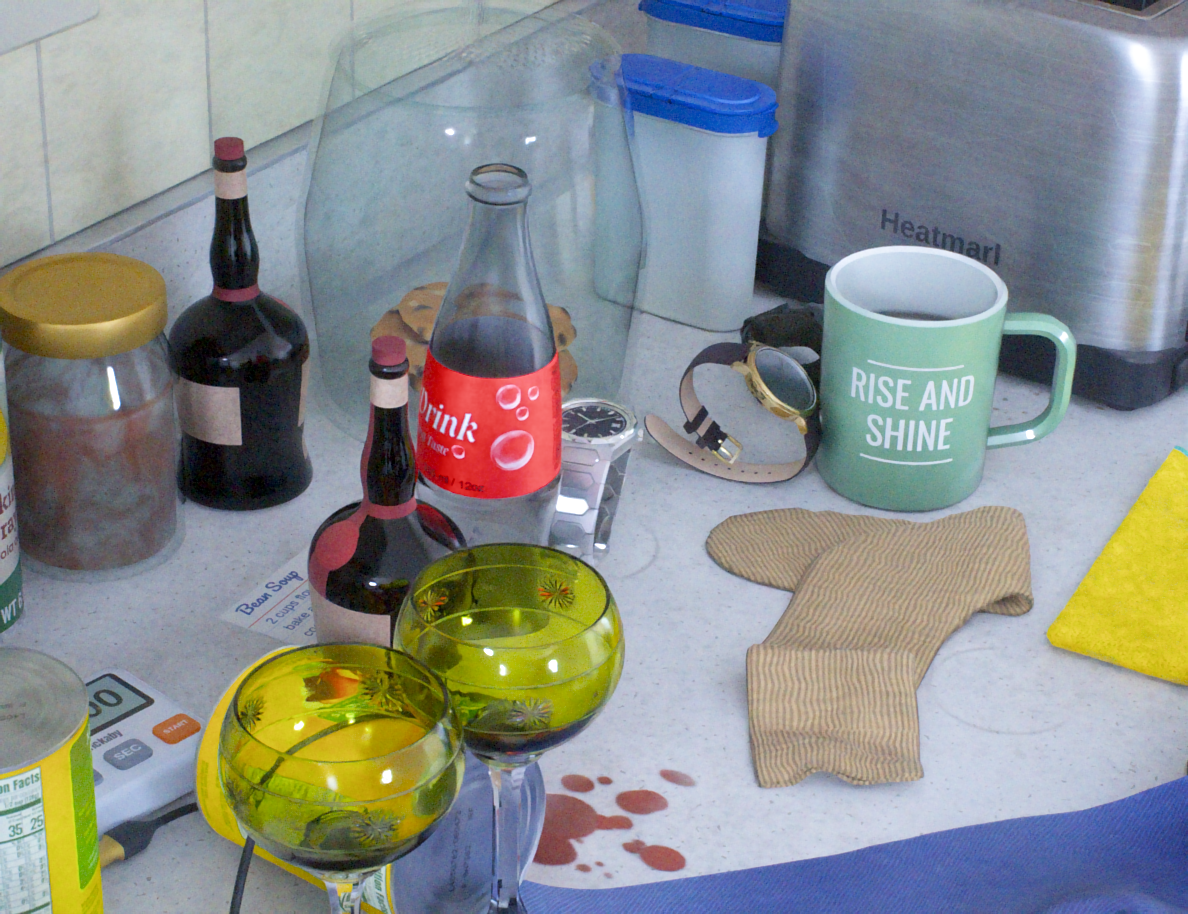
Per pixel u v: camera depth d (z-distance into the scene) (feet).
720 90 4.332
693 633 3.689
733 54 4.713
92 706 3.357
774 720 3.489
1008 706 3.560
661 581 3.803
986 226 4.258
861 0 4.255
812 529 3.917
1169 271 4.163
